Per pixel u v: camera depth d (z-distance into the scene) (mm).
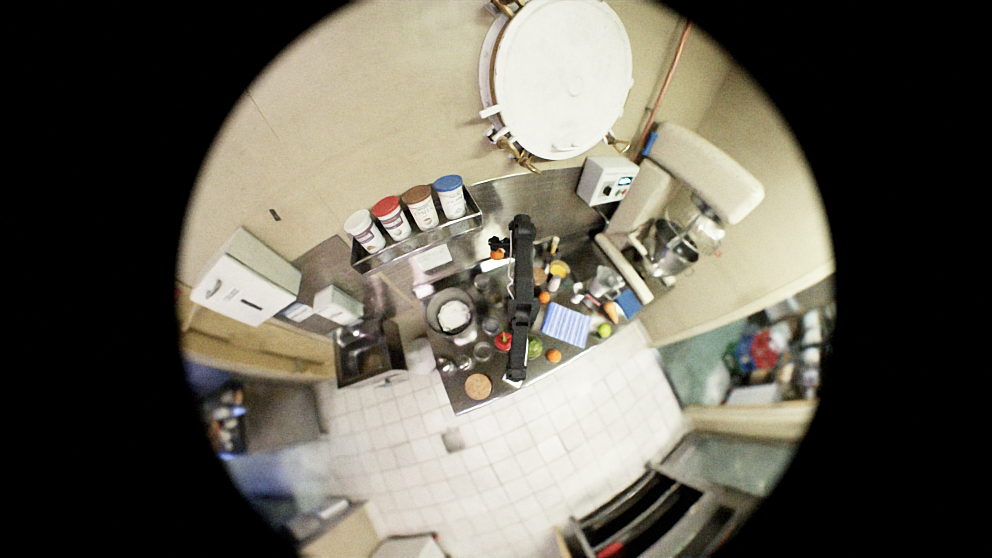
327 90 146
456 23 139
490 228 741
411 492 1016
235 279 198
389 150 327
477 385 663
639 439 1219
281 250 332
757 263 507
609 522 756
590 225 1036
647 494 840
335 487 895
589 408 1399
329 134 218
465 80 256
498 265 976
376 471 1066
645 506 784
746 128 282
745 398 941
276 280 312
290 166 209
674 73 264
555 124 372
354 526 589
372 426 1267
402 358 922
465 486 1088
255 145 121
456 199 440
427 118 304
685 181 473
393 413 1347
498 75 228
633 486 1003
